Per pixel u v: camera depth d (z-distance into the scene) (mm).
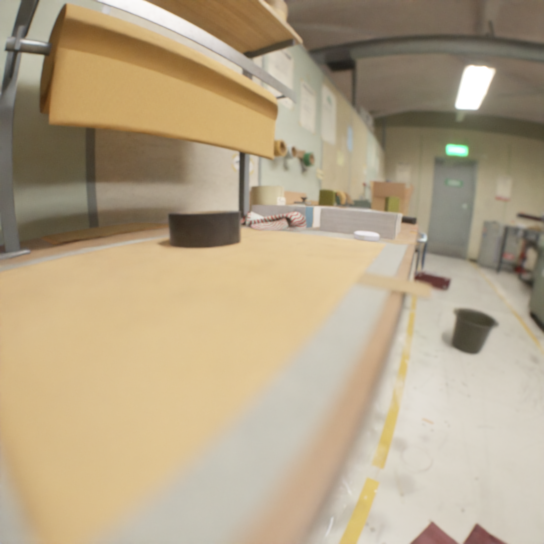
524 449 621
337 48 1963
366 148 3274
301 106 1555
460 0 1130
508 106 2732
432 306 2123
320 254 319
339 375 96
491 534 367
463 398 990
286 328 131
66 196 567
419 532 458
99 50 247
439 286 2570
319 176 2006
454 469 644
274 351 110
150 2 393
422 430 850
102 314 134
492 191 3700
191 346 110
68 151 537
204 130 480
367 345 120
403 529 480
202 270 234
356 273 230
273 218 598
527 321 1723
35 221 505
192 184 965
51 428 54
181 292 176
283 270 239
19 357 82
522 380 1023
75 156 559
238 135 570
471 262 4201
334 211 574
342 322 141
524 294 2438
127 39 271
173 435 63
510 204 3554
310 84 1608
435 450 743
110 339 109
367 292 190
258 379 92
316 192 2015
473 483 567
